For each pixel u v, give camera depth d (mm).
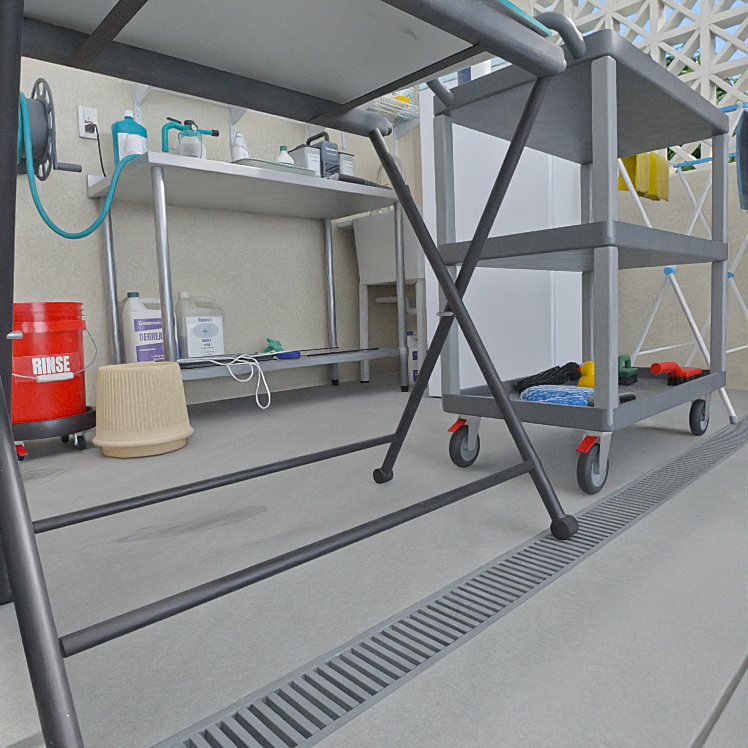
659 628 627
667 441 1477
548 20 948
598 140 994
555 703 516
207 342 2362
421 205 2604
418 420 1917
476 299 2214
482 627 650
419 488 1178
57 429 1568
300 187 2170
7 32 432
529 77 1074
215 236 2556
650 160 2064
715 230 1480
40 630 432
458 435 1286
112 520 1056
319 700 537
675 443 1452
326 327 3019
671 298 2432
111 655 620
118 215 2261
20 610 434
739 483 1111
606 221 999
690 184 2331
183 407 1640
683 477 1175
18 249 2025
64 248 2130
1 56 438
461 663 584
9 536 451
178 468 1417
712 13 2224
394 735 486
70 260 2147
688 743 458
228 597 745
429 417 1963
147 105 2316
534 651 598
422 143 2293
